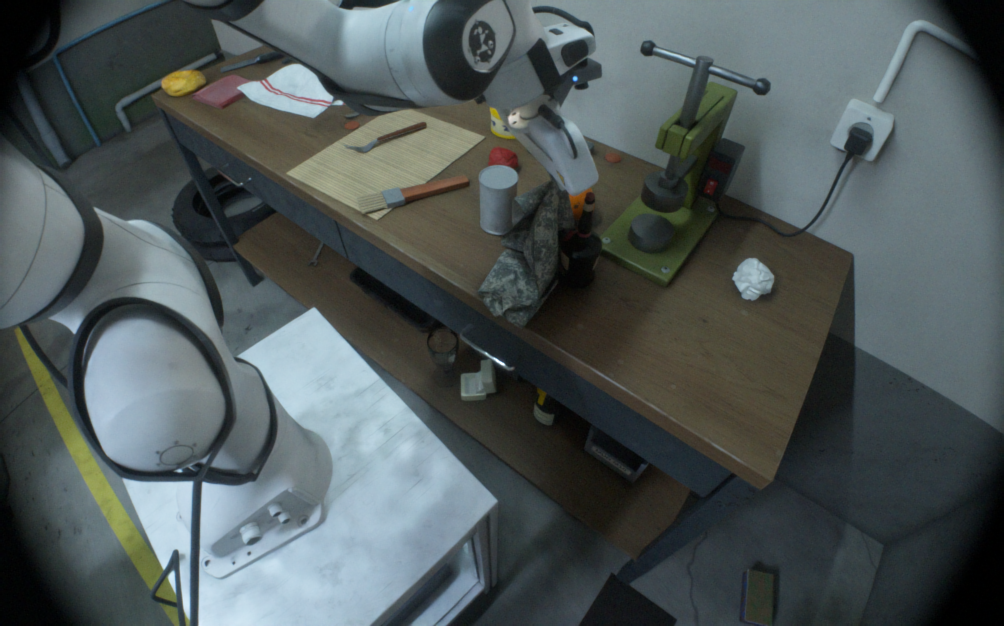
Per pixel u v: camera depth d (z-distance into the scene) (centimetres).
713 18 73.1
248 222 179.4
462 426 121.5
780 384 63.7
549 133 48.3
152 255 36.1
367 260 93.3
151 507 59.5
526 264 76.2
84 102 235.4
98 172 235.1
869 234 77.6
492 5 37.6
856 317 88.5
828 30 63.4
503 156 91.9
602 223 84.9
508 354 79.7
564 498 110.1
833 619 108.6
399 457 65.4
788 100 73.6
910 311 80.2
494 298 71.8
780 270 77.9
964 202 63.7
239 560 55.2
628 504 109.1
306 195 91.3
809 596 113.0
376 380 73.3
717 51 76.1
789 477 129.9
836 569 116.9
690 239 79.8
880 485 108.8
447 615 100.6
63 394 148.1
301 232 168.8
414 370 132.2
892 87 62.1
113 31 229.0
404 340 138.7
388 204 85.7
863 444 105.4
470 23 36.3
